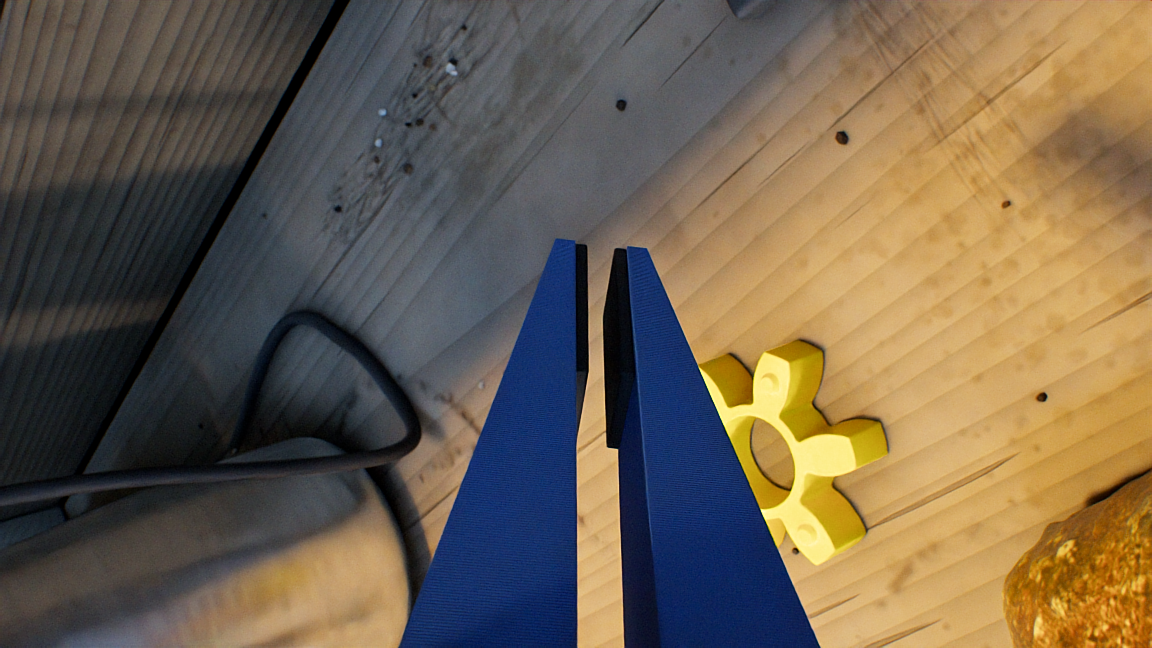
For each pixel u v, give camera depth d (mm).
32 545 443
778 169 337
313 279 548
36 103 452
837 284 329
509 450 127
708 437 134
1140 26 257
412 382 502
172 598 438
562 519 119
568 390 138
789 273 341
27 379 672
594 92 387
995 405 300
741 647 108
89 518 462
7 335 612
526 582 111
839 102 317
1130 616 215
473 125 437
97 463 823
